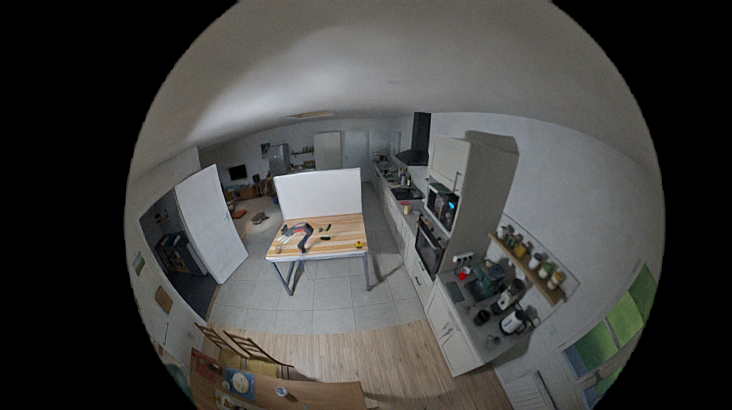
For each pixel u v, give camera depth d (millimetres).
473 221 1363
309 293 2234
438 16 155
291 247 1867
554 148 758
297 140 4854
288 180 2093
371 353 1598
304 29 169
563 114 435
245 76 288
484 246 1620
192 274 1634
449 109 1700
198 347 638
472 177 1117
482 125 1462
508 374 1057
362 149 5826
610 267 361
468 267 1687
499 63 307
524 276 1156
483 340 989
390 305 2222
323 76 606
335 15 144
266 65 289
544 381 572
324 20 155
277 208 4421
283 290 2181
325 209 2501
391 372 1402
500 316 1156
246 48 127
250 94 515
